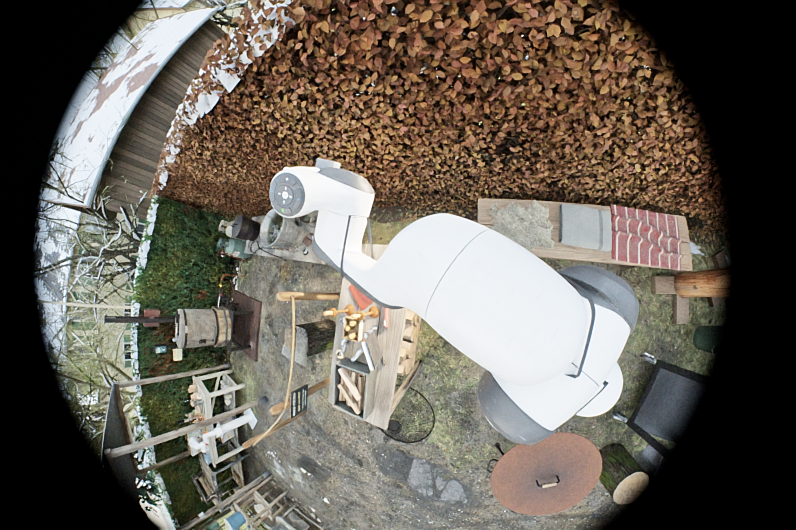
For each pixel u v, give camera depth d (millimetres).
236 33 336
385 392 766
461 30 322
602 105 379
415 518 1146
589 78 313
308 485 1739
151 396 1583
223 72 487
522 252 119
